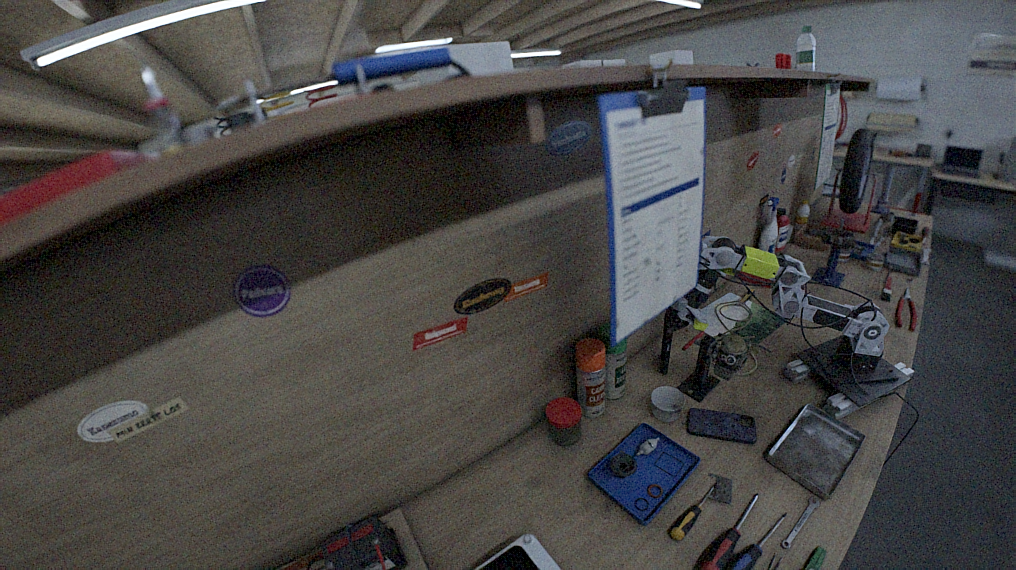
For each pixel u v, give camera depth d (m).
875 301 0.829
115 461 0.357
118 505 0.369
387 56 0.280
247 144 0.197
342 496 0.582
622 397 0.809
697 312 0.761
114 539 0.374
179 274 0.352
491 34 2.958
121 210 0.203
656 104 0.342
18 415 0.273
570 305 0.719
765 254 0.663
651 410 0.752
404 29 2.505
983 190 1.803
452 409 0.647
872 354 0.557
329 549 0.485
